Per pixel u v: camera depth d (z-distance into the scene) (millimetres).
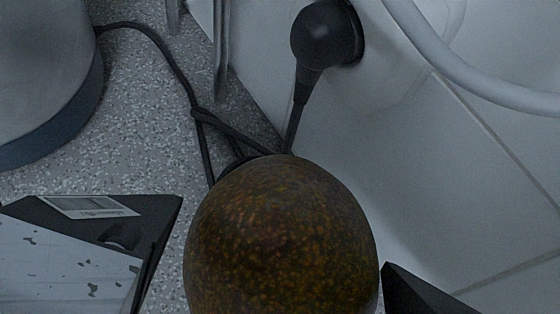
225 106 431
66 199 101
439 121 232
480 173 223
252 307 125
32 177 368
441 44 114
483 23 181
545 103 110
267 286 124
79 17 333
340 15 194
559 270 204
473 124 212
